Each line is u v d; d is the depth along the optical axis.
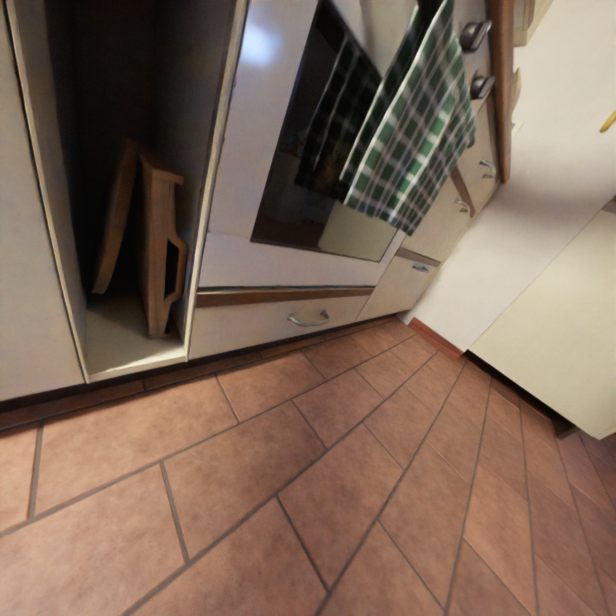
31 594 0.195
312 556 0.306
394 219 0.416
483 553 0.389
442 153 0.391
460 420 0.723
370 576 0.308
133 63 0.449
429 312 1.218
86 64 0.412
